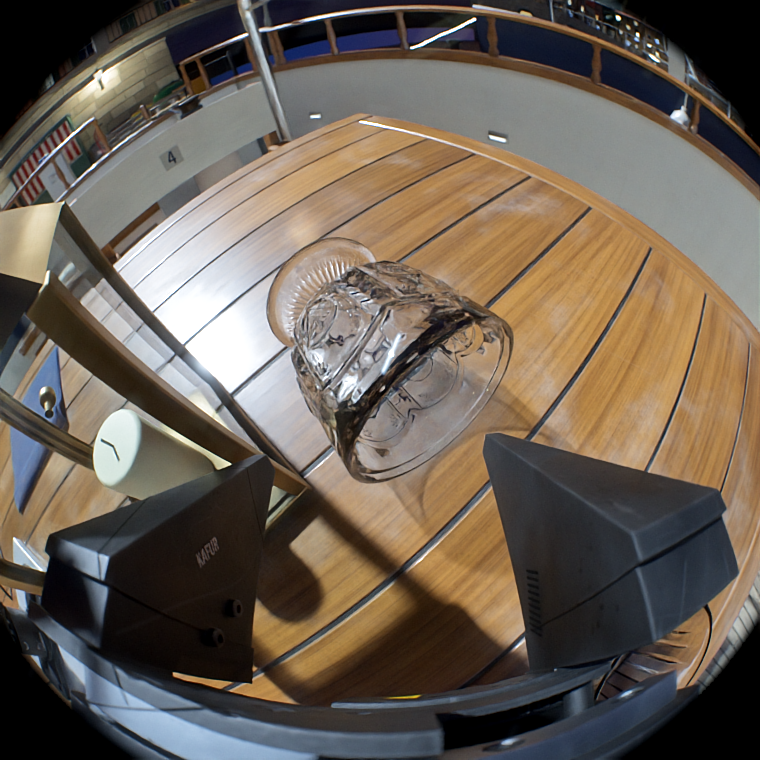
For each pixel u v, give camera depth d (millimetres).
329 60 1034
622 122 651
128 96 3378
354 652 163
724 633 81
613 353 231
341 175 401
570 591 52
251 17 523
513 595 167
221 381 269
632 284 262
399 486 212
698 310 235
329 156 441
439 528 196
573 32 446
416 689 145
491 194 342
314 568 193
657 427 196
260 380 264
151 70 3248
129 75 2945
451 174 371
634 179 807
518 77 761
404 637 165
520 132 979
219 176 1297
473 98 956
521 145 1030
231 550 85
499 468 108
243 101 562
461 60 796
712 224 649
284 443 236
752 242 507
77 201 439
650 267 267
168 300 335
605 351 233
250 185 435
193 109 983
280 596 185
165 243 404
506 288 276
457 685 142
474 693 50
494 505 197
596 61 512
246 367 272
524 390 229
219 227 388
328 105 1338
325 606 180
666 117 498
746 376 191
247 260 340
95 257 127
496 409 226
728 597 104
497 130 1033
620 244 286
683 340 224
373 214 345
